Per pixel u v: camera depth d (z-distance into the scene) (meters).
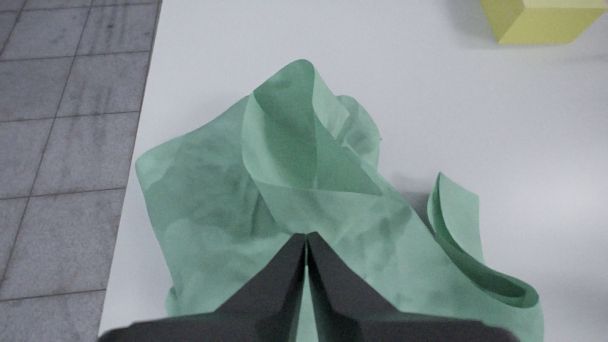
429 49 0.276
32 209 1.130
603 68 0.267
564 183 0.217
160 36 0.280
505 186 0.216
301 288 0.103
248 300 0.071
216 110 0.243
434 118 0.242
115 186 1.174
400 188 0.215
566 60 0.271
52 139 1.265
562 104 0.249
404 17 0.295
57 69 1.437
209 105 0.246
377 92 0.253
